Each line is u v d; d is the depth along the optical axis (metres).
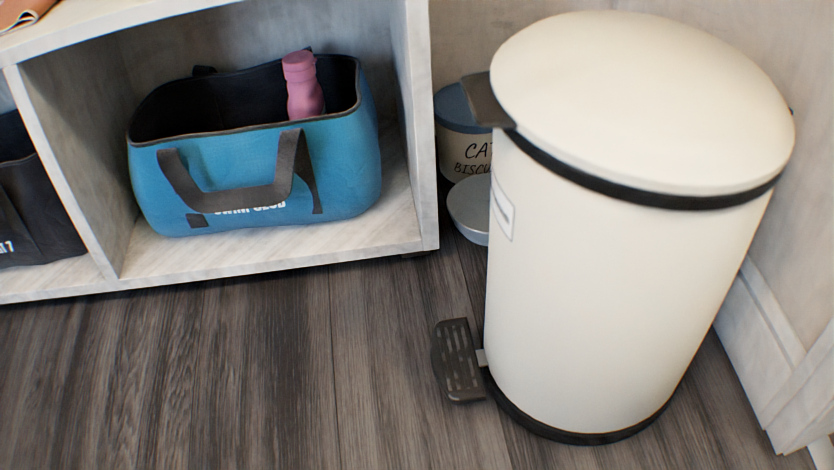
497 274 0.507
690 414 0.584
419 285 0.753
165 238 0.765
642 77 0.354
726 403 0.587
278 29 0.802
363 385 0.646
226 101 0.816
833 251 0.441
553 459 0.565
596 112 0.342
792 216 0.504
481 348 0.645
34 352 0.678
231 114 0.836
